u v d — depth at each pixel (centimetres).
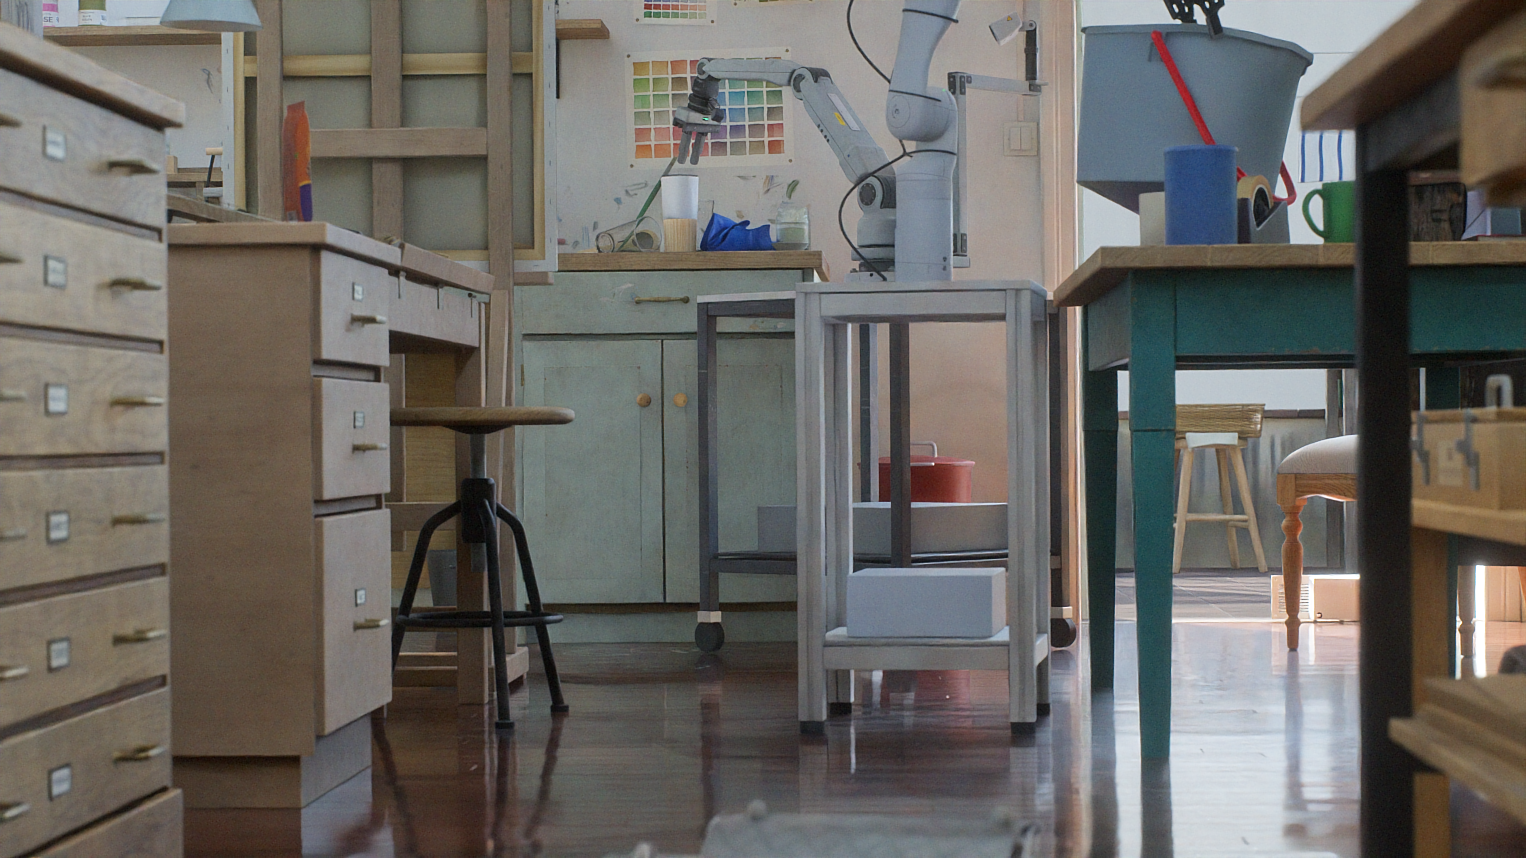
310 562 422.4
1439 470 344.4
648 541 750.1
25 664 303.8
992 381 818.6
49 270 313.1
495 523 555.4
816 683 521.7
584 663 688.4
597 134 822.9
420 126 635.3
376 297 468.1
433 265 514.9
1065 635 719.4
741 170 821.3
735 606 753.8
